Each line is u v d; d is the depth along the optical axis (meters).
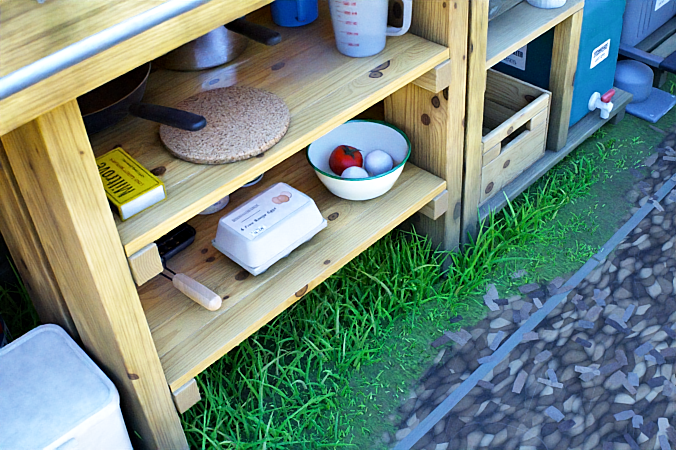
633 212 1.686
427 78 1.256
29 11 0.675
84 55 0.665
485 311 1.503
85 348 1.154
